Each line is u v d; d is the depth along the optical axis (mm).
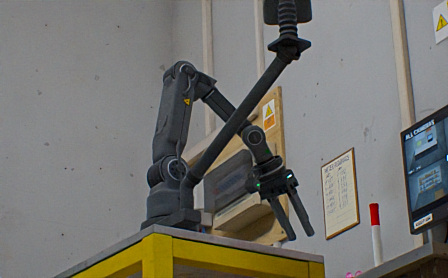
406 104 3051
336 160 3327
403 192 3035
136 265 2022
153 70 4384
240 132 2469
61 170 4037
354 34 3362
